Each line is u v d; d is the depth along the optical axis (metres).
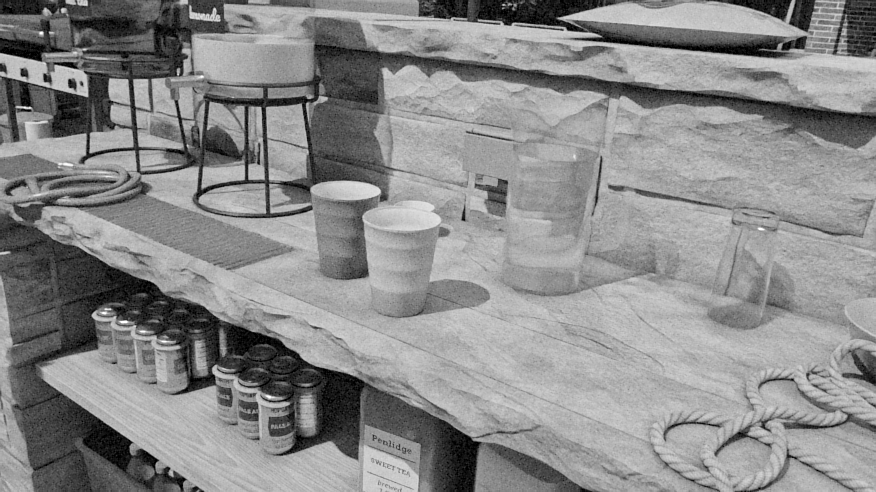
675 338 0.859
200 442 1.308
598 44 1.014
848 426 0.698
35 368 1.535
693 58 0.944
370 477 1.138
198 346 1.470
